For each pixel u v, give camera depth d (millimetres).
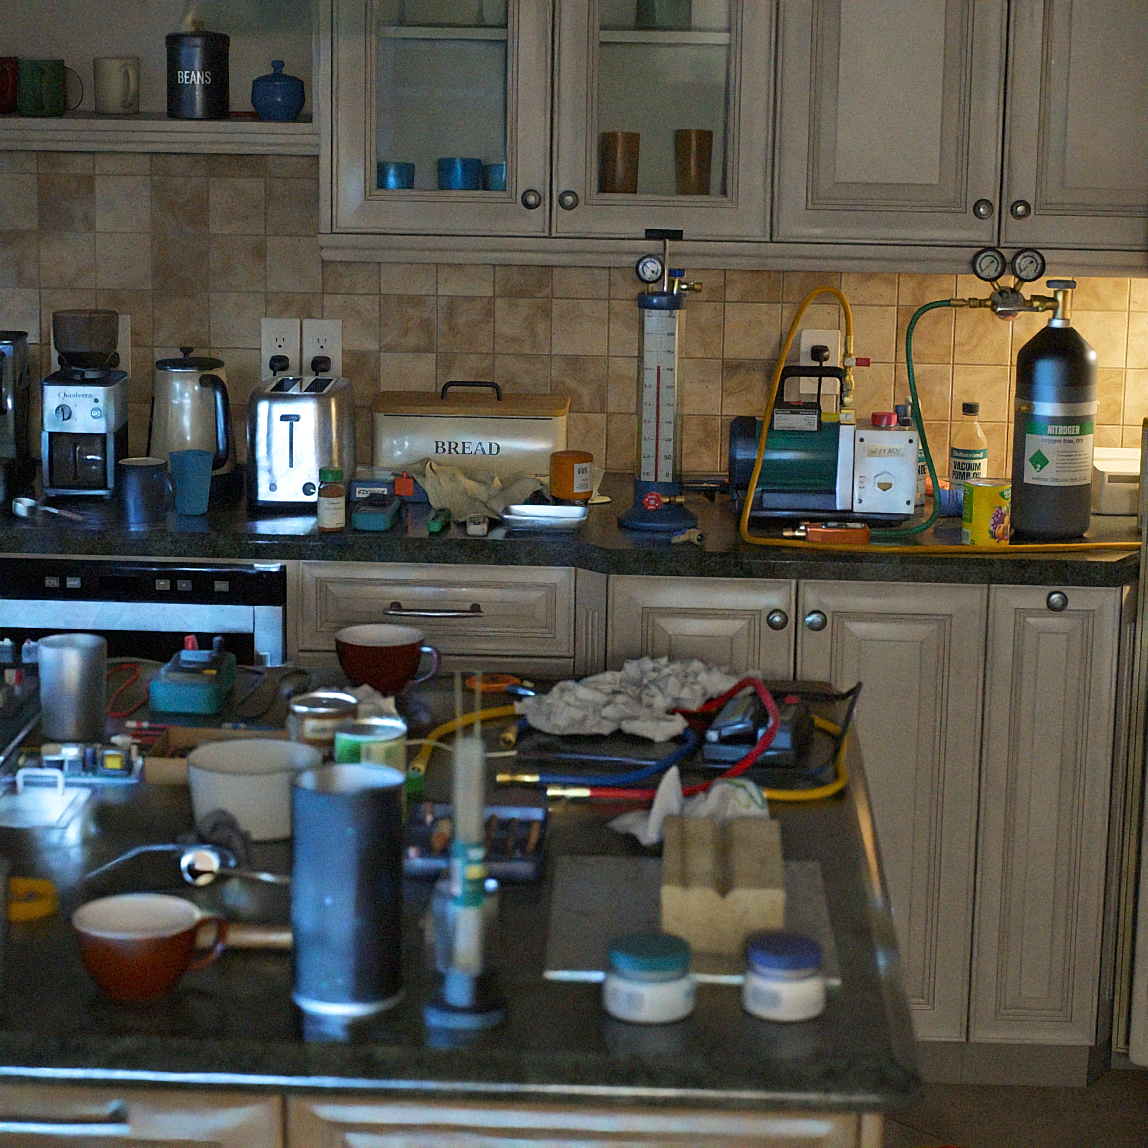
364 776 2669
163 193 5265
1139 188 4855
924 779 4741
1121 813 4771
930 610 4675
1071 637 4681
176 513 4885
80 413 4973
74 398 4968
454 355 5303
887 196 4885
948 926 4784
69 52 5210
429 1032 2571
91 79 5218
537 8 4840
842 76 4838
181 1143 2569
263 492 4922
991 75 4831
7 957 2740
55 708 3475
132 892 2818
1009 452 5295
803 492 4891
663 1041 2559
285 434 4901
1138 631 4609
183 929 2624
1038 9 4802
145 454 5364
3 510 4886
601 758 3428
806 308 5258
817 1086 2506
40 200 5277
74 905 2892
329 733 3220
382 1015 2610
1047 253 4881
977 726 4709
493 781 3349
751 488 4807
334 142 4894
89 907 2678
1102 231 4875
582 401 5310
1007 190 4865
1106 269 4887
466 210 4911
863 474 4865
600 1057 2530
